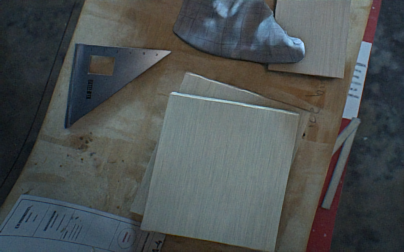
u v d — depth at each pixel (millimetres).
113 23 651
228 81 637
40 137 625
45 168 618
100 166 618
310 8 616
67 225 606
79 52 632
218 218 573
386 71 1569
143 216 573
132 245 601
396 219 1488
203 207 575
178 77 638
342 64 603
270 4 655
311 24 612
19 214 610
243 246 567
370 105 1550
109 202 611
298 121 610
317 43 608
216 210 574
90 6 655
